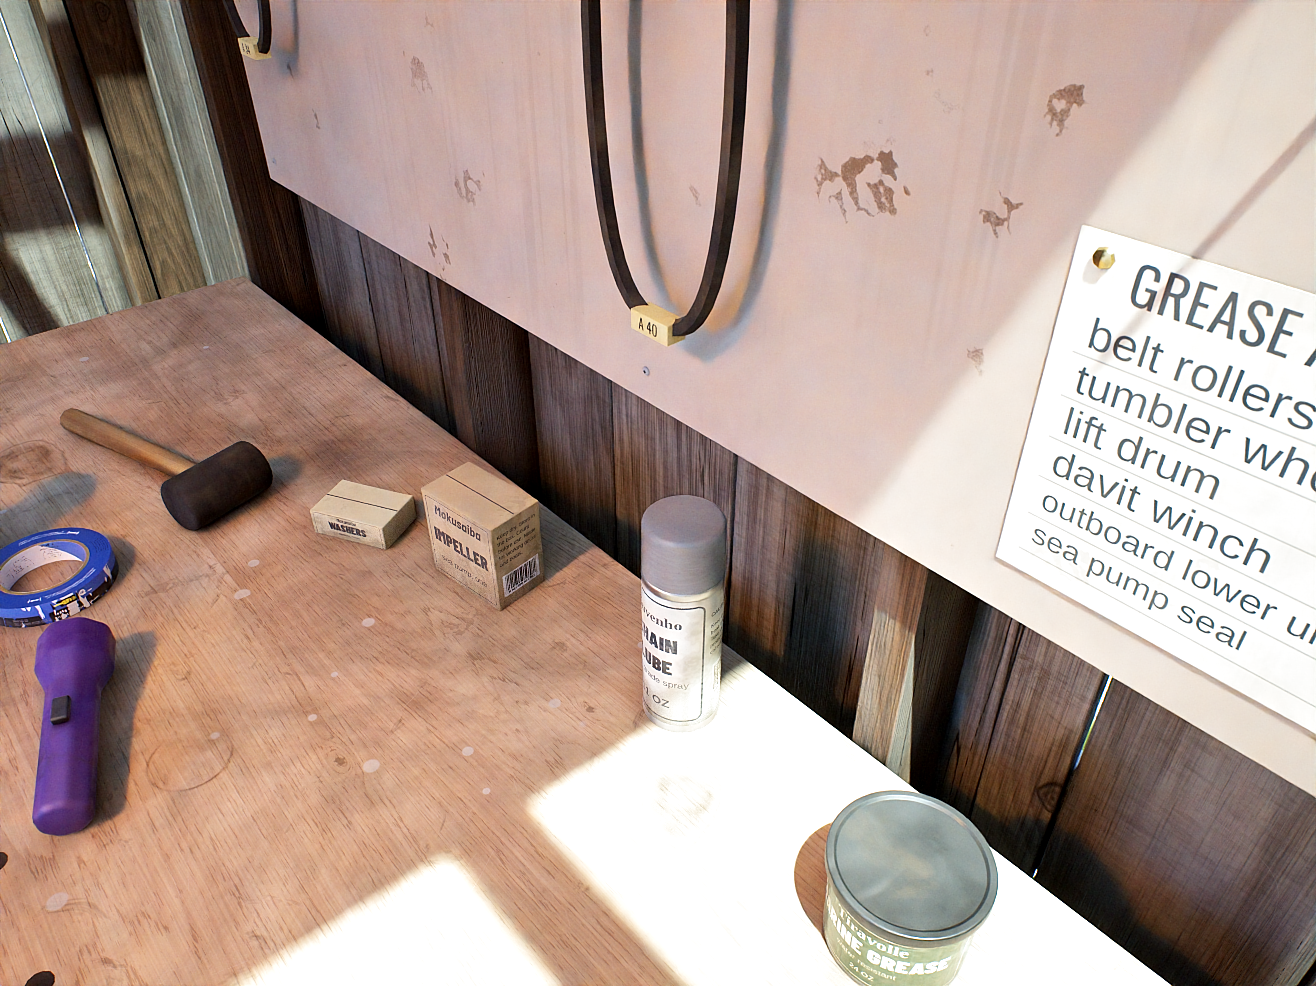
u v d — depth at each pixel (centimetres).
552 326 90.1
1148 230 46.3
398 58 92.2
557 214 82.5
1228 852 69.4
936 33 50.4
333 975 66.2
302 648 90.9
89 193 199.8
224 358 135.6
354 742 82.1
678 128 67.5
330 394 127.7
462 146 89.7
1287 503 46.2
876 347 61.7
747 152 63.5
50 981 66.0
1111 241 47.6
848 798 77.4
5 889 71.4
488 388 114.8
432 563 100.5
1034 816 82.7
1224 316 45.0
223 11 134.3
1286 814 64.7
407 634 92.3
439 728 83.2
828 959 67.0
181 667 89.0
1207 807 69.2
